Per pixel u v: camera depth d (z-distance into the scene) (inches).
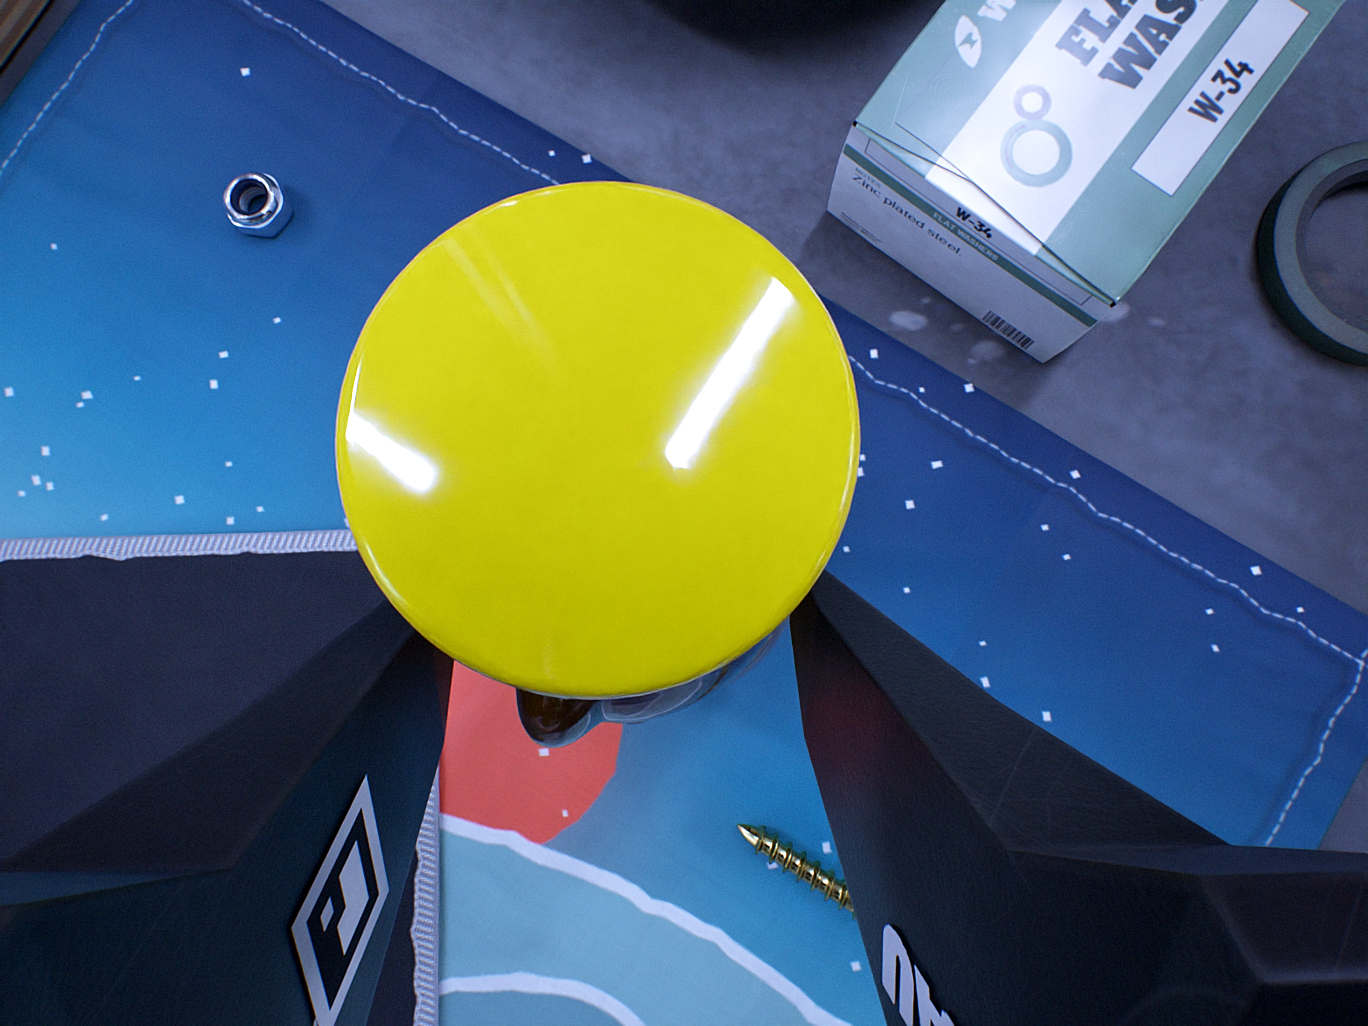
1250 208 9.11
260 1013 2.98
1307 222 8.79
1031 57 7.60
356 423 3.05
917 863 3.51
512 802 8.53
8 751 8.62
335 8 9.56
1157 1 7.64
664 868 8.44
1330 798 8.39
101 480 8.96
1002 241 7.56
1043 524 8.72
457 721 8.62
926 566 8.69
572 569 2.98
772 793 8.48
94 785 8.57
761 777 8.51
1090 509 8.73
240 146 9.33
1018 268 7.74
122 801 3.01
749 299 3.07
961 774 3.21
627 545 2.98
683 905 8.39
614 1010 8.30
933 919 3.41
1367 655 8.53
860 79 9.35
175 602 8.76
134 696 8.66
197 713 8.63
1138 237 7.41
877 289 9.09
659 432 3.02
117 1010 2.27
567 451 3.02
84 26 9.53
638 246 3.10
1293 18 7.59
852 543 8.74
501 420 3.04
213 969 2.69
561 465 3.02
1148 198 7.44
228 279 9.17
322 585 8.75
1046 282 7.65
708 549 2.98
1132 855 2.59
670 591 2.96
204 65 9.44
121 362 9.10
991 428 8.83
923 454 8.83
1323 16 7.59
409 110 9.34
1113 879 2.36
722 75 9.38
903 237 8.56
